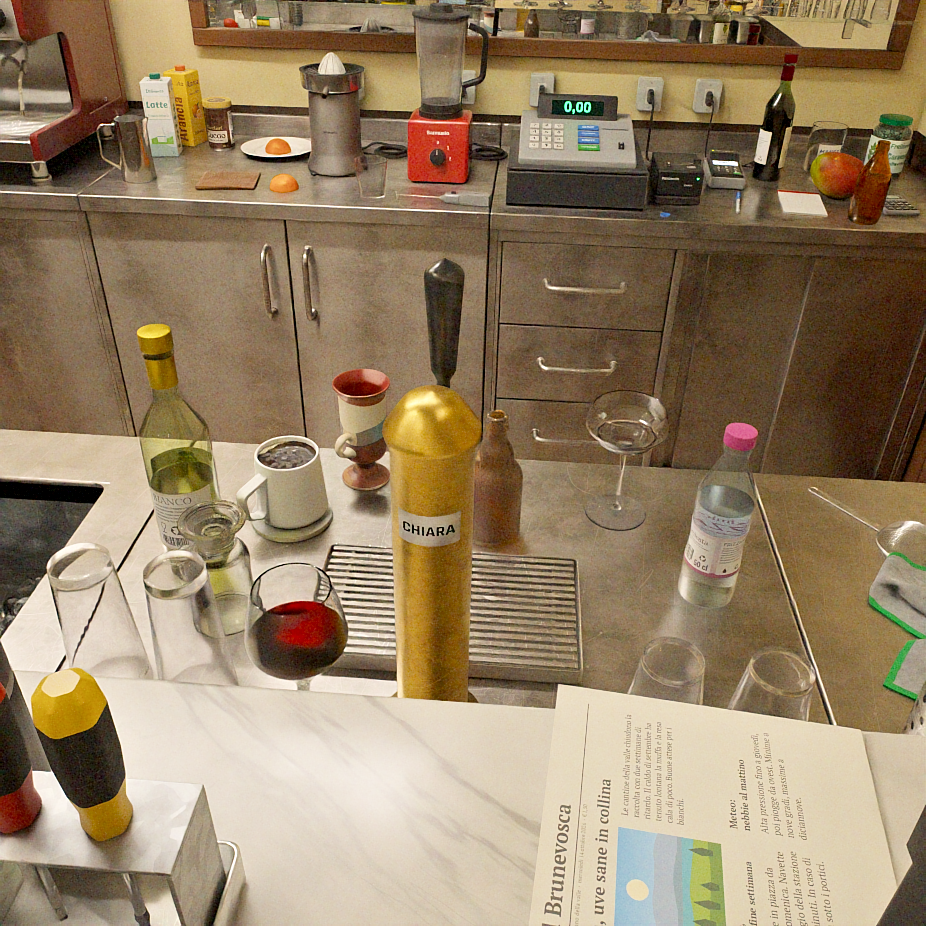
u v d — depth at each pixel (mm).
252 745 616
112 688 655
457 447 660
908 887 137
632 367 2316
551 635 971
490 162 2436
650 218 2080
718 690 925
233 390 2445
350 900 526
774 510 1184
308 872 540
